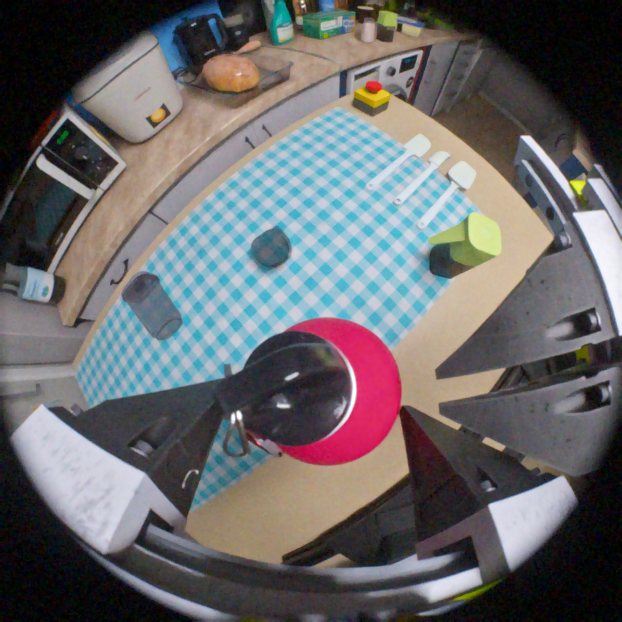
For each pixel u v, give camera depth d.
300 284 0.397
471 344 0.064
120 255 0.495
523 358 0.050
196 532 0.349
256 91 0.451
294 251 0.405
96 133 0.300
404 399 0.364
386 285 0.387
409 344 0.374
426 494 0.057
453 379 0.361
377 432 0.081
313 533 0.339
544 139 0.926
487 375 0.356
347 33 0.493
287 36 0.463
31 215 0.266
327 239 0.404
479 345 0.062
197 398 0.071
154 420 0.051
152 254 0.428
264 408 0.054
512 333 0.054
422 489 0.061
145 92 0.314
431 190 0.403
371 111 0.420
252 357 0.066
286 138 0.440
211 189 0.437
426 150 0.410
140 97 0.315
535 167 0.059
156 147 0.451
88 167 0.338
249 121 0.494
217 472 0.367
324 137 0.434
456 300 0.377
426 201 0.401
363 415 0.078
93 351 0.416
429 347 0.371
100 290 0.500
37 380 0.344
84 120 0.297
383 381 0.085
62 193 0.320
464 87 1.118
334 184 0.416
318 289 0.394
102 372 0.407
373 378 0.083
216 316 0.401
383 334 0.378
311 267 0.399
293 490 0.356
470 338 0.064
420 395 0.363
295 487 0.356
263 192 0.424
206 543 0.344
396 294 0.385
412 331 0.377
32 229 0.289
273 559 0.332
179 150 0.439
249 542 0.342
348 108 0.445
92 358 0.414
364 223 0.403
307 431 0.055
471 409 0.059
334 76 0.515
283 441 0.056
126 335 0.412
